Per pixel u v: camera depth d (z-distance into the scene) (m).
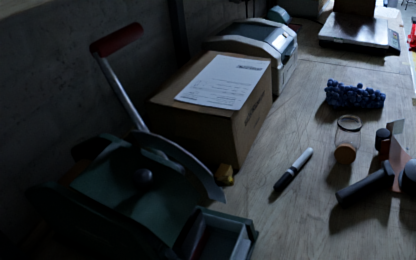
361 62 1.109
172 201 0.302
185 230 0.315
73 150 0.341
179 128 0.499
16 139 0.278
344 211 0.515
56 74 0.354
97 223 0.246
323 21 1.471
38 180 0.313
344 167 0.621
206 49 0.751
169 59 0.708
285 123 0.722
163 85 0.529
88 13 0.412
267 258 0.401
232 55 0.697
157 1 0.613
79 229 0.266
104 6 0.451
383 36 1.227
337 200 0.531
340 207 0.522
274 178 0.557
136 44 0.564
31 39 0.304
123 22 0.515
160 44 0.654
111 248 0.278
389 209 0.534
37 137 0.316
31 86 0.306
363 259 0.430
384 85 0.977
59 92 0.363
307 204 0.516
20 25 0.280
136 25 0.352
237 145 0.534
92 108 0.445
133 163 0.307
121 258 0.291
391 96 0.921
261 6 1.360
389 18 1.688
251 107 0.618
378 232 0.484
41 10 0.313
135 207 0.262
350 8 1.504
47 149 0.340
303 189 0.546
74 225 0.264
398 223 0.507
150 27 0.603
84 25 0.407
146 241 0.267
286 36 0.871
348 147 0.616
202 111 0.487
